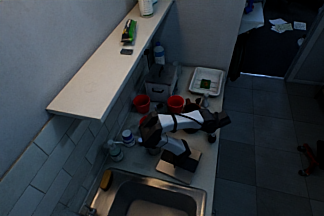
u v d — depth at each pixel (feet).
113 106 3.572
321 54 7.667
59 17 2.071
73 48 2.351
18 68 1.726
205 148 3.652
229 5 3.929
